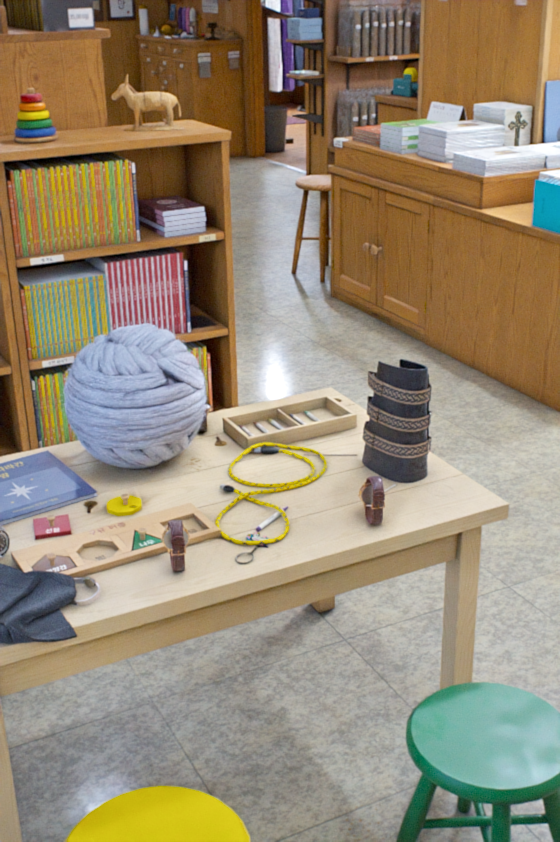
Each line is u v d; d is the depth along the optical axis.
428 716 1.645
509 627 2.358
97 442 1.855
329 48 6.847
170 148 3.145
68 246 2.853
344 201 4.468
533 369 3.545
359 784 1.917
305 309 4.552
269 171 7.593
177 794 1.500
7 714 2.116
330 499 1.824
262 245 5.601
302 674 2.216
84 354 1.880
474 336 3.808
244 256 5.397
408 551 1.785
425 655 2.269
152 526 1.721
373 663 2.247
